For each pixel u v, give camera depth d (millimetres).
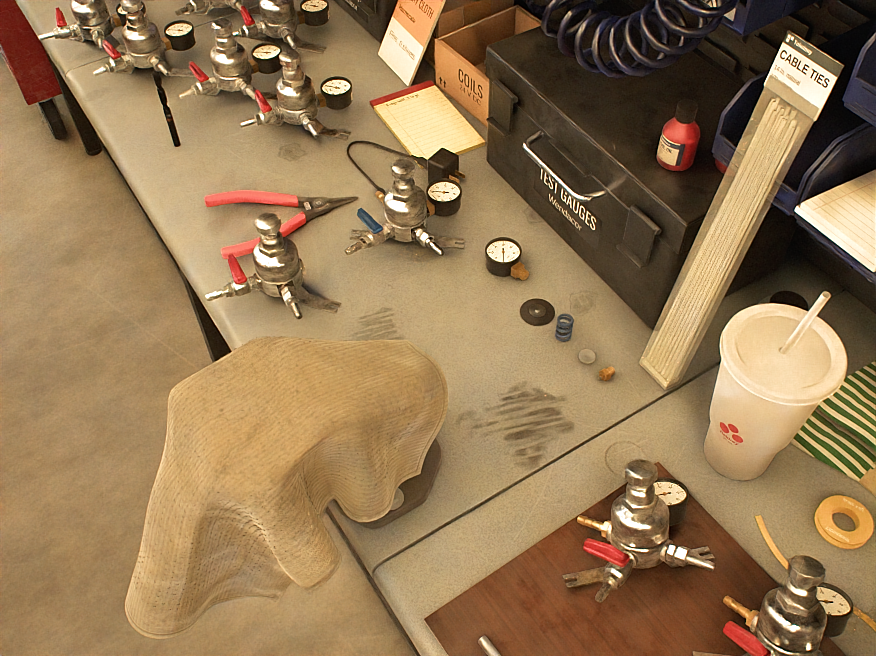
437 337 1033
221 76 1276
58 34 1366
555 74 1044
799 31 939
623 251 977
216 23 1231
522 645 806
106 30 1375
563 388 986
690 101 894
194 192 1193
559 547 864
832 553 860
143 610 838
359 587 1703
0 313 2145
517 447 940
